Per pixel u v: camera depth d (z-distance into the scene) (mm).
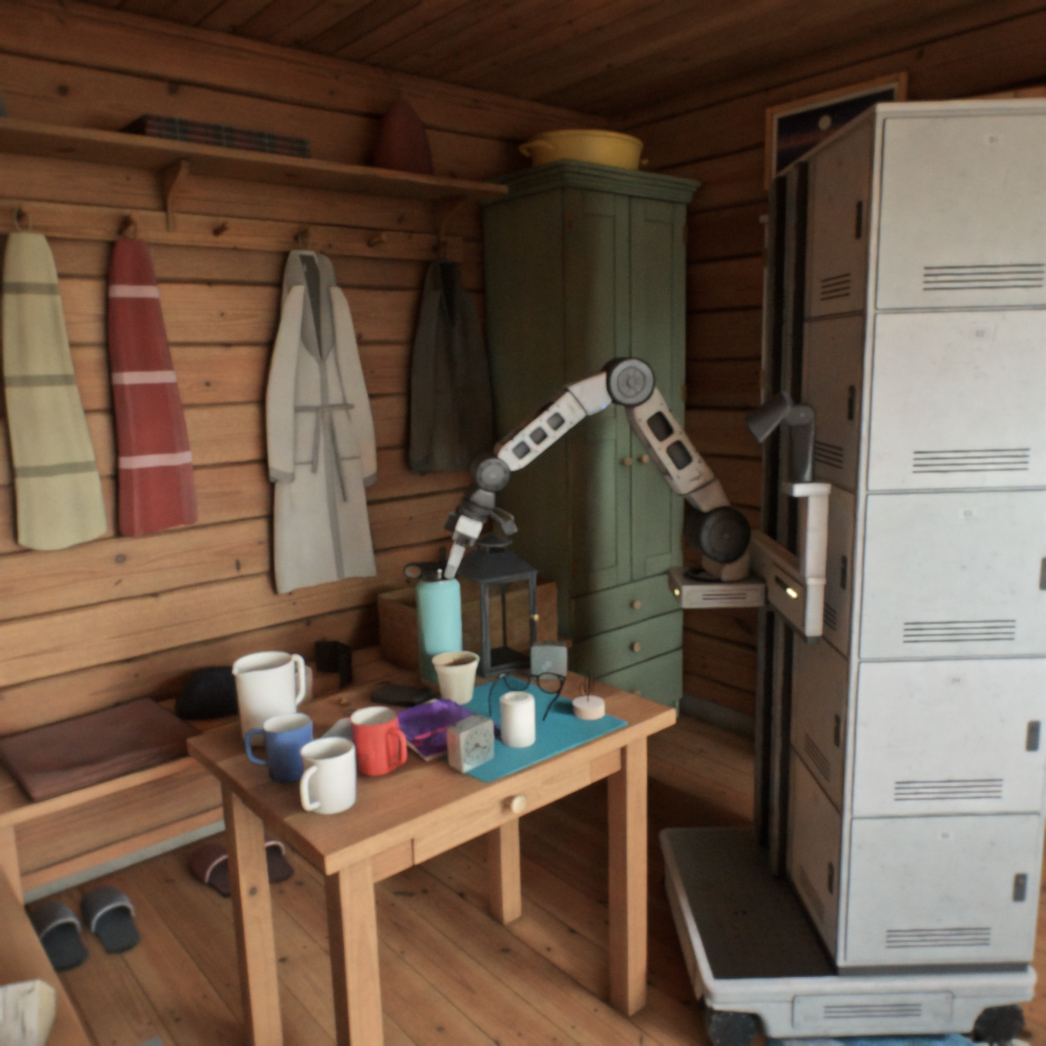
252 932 1670
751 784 2770
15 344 2021
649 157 3090
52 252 2108
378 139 2492
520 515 2961
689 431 3125
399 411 2797
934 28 2318
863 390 1465
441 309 2748
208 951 2047
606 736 1597
